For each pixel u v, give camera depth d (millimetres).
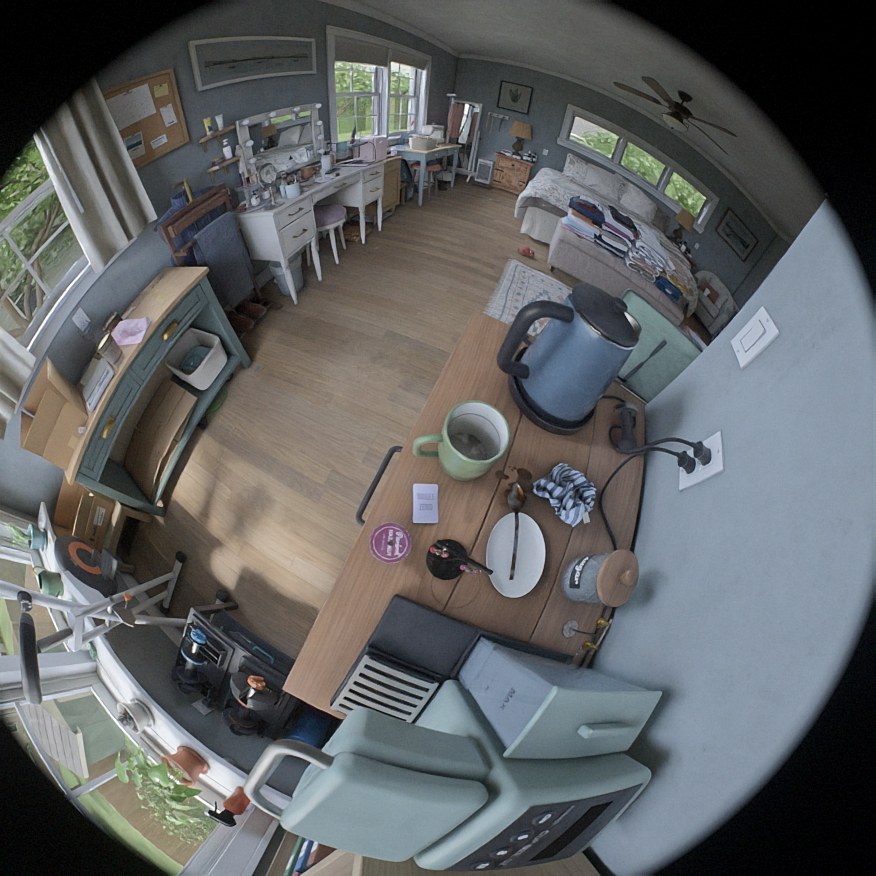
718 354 268
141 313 764
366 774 75
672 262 1250
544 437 471
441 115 1891
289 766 485
